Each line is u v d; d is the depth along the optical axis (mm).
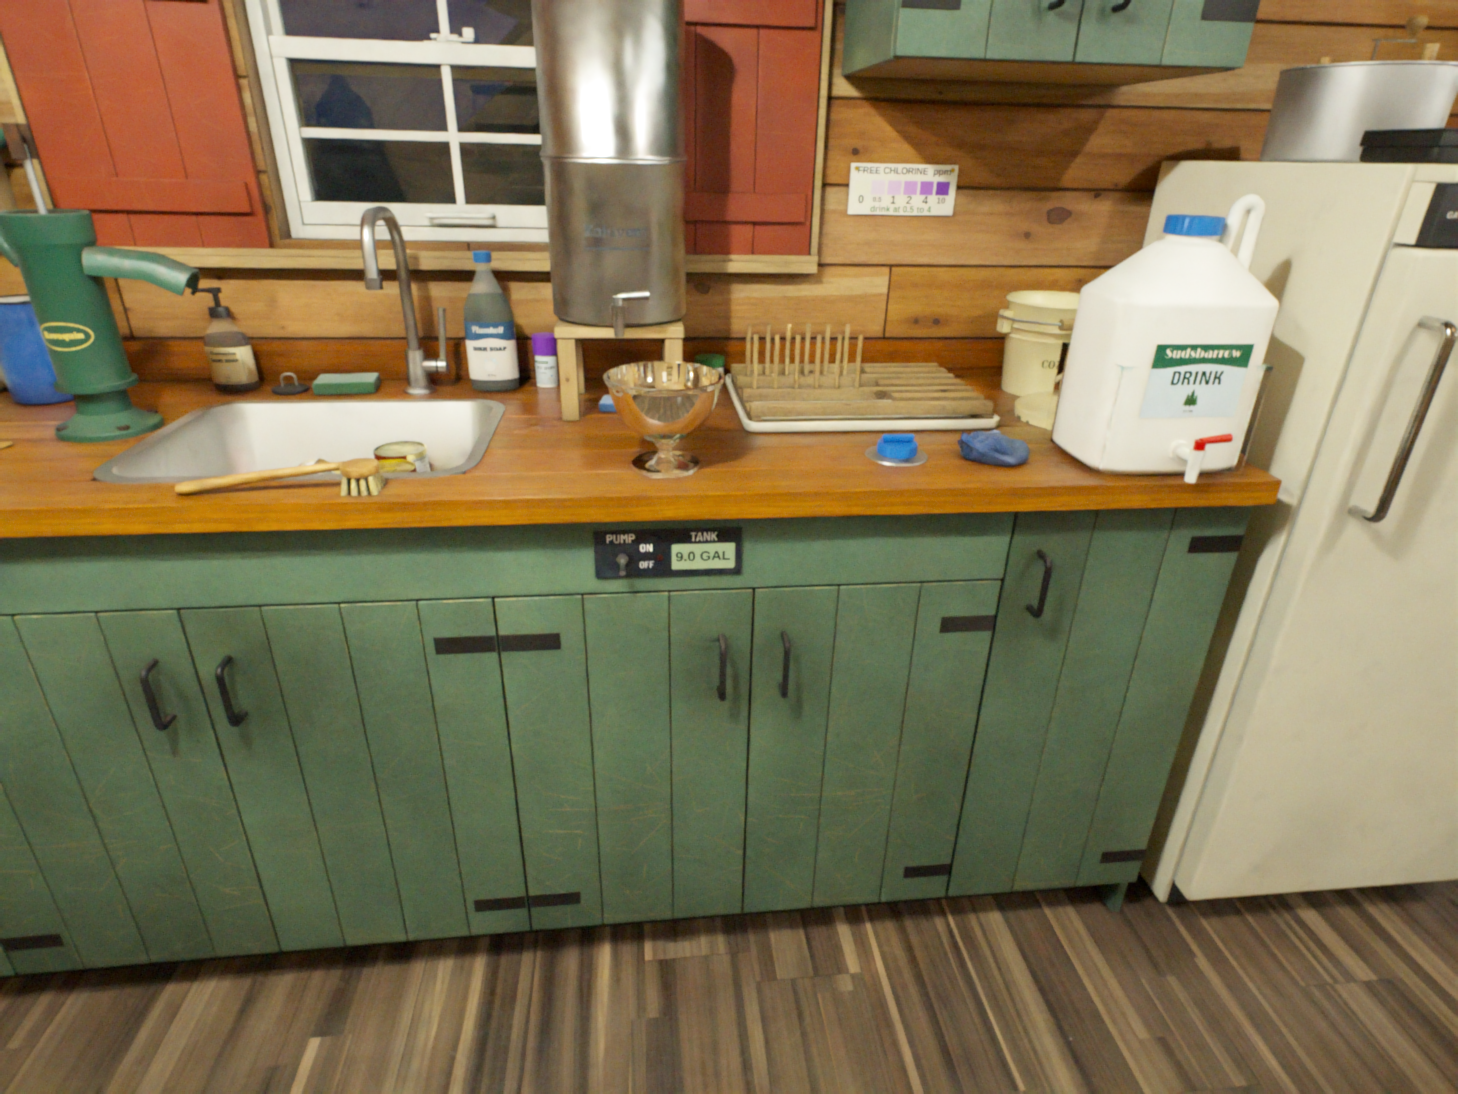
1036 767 1374
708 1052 1318
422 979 1422
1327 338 1154
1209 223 1061
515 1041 1328
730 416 1377
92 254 1124
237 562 1062
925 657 1252
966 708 1303
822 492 1082
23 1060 1288
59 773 1163
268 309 1486
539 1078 1276
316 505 1010
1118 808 1437
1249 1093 1282
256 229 1408
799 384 1476
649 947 1488
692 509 1070
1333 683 1304
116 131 1327
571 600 1141
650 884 1386
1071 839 1457
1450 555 1222
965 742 1333
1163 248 1087
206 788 1202
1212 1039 1359
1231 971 1474
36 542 1021
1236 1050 1343
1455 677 1328
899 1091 1270
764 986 1424
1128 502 1142
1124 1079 1296
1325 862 1485
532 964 1453
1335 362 1142
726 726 1264
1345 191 1119
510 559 1104
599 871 1362
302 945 1353
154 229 1391
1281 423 1239
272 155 1417
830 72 1429
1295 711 1320
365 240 1198
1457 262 1029
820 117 1433
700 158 1441
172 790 1197
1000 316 1499
